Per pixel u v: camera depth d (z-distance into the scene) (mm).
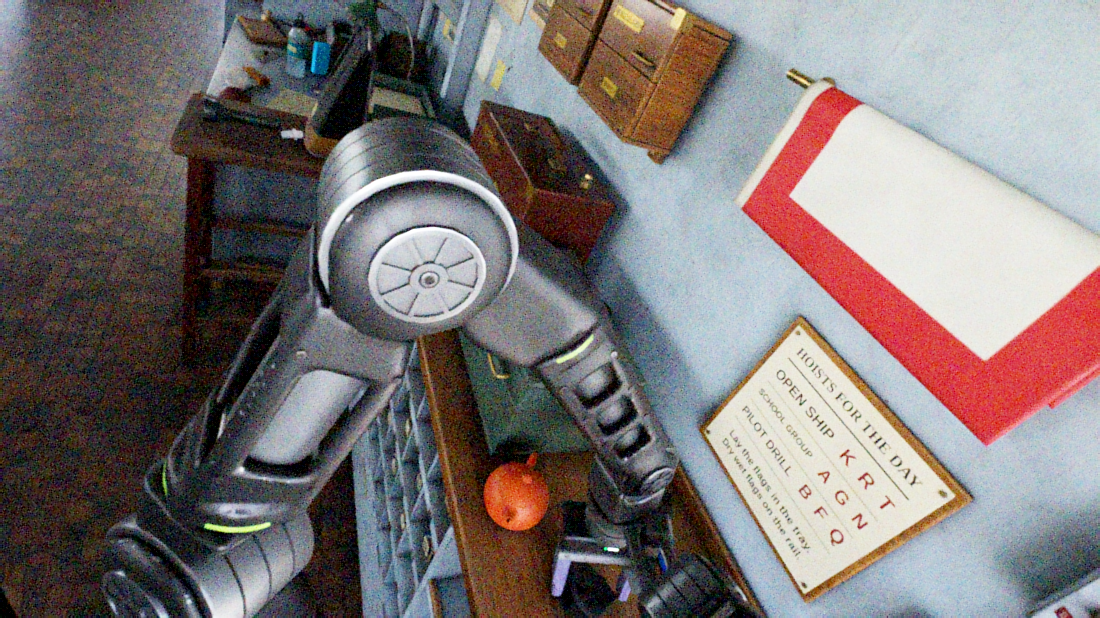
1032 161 481
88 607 1132
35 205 1939
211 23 3906
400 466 1034
